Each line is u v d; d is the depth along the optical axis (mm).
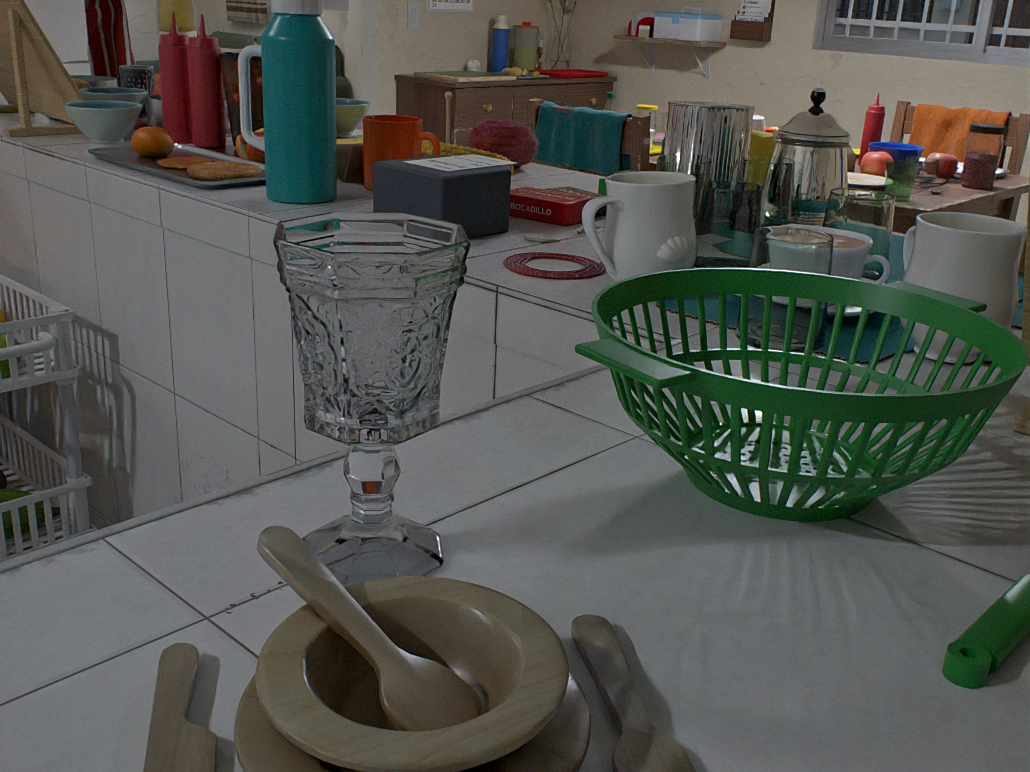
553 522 575
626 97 5312
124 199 1512
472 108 4615
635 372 516
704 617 494
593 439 685
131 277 1554
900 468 534
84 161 1571
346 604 415
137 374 1612
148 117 1868
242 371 1397
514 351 1036
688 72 5034
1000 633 472
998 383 520
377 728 358
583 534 564
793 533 577
